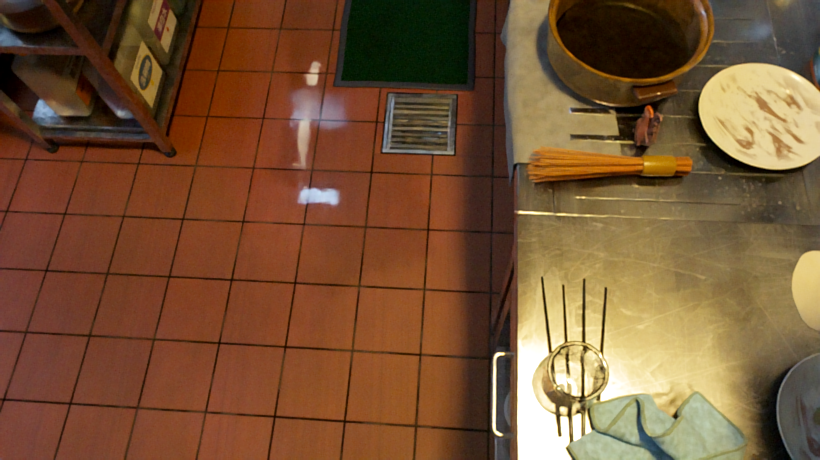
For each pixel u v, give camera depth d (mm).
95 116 2015
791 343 888
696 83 1076
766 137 1015
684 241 959
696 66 1091
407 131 2212
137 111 1839
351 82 2161
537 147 1038
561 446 848
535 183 1014
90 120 2010
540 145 1040
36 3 1579
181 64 2101
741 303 916
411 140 2060
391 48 2213
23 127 1972
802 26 1114
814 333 893
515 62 1113
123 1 1727
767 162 983
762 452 832
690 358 887
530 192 1007
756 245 951
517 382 887
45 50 1658
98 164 2082
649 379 878
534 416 865
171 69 2078
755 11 1133
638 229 971
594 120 1055
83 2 1703
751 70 1055
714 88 1046
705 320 908
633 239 965
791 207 973
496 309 1598
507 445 1485
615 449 830
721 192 990
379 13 2282
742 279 930
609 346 900
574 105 1070
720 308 914
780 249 946
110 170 2070
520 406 872
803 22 1117
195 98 2174
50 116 2024
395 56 2198
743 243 953
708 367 881
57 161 2096
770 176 997
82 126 2002
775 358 881
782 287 922
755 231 960
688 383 873
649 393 870
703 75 1082
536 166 1010
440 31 2233
